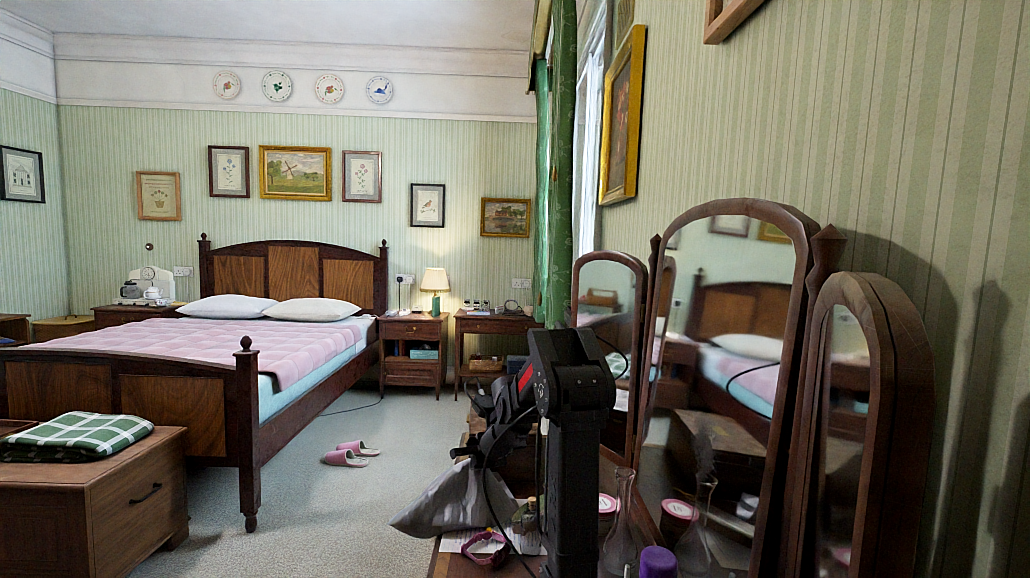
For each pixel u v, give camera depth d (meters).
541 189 3.230
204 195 4.038
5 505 1.482
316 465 2.630
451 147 4.007
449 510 0.890
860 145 0.529
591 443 0.539
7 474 1.504
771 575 0.496
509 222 4.062
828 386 0.343
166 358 1.940
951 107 0.421
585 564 0.540
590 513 0.540
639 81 1.421
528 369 0.663
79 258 4.090
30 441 1.585
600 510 0.884
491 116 3.959
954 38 0.420
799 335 0.468
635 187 1.455
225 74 3.914
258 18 3.388
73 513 1.485
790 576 0.431
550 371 0.539
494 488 0.960
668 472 0.779
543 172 3.211
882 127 0.498
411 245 4.095
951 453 0.409
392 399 3.745
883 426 0.203
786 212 0.501
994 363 0.376
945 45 0.429
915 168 0.456
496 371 3.833
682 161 1.082
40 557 1.504
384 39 3.671
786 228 0.499
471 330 3.689
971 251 0.398
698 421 0.680
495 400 0.849
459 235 4.088
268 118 3.972
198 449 1.975
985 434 0.381
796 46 0.657
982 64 0.394
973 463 0.390
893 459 0.202
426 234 4.085
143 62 3.914
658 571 0.568
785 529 0.461
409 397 3.806
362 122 3.980
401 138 3.997
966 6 0.410
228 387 1.951
